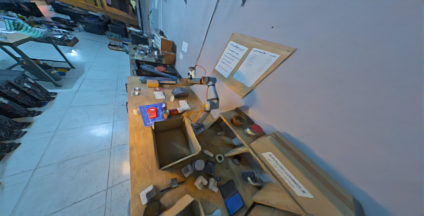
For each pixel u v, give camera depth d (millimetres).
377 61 307
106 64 2502
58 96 1442
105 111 1489
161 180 535
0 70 1064
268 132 629
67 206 767
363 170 361
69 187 841
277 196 518
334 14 357
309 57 426
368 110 333
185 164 634
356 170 373
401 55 278
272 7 505
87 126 1252
